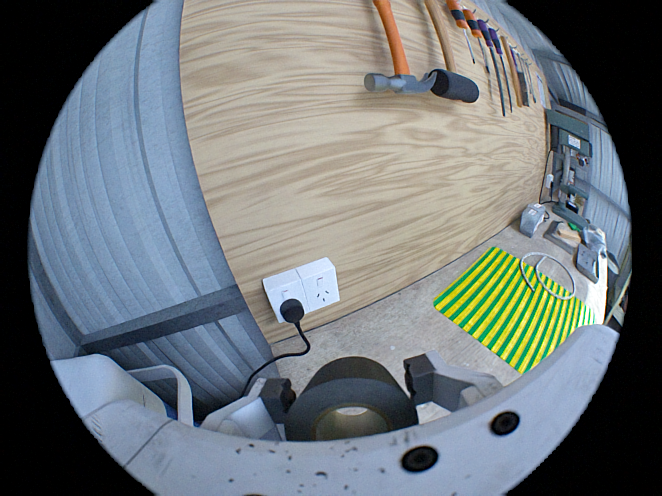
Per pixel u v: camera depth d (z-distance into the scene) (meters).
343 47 0.232
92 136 0.152
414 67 0.282
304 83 0.246
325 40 0.217
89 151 0.161
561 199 0.687
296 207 0.330
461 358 0.337
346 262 0.417
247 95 0.226
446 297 0.476
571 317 0.278
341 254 0.404
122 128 0.195
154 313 0.340
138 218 0.274
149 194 0.275
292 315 0.347
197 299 0.371
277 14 0.168
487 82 0.350
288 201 0.321
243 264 0.335
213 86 0.200
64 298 0.201
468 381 0.053
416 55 0.270
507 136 0.469
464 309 0.433
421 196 0.421
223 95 0.213
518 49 0.314
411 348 0.387
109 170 0.205
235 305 0.376
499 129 0.440
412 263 0.501
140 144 0.227
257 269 0.350
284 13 0.170
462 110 0.363
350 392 0.066
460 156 0.418
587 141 0.329
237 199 0.288
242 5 0.136
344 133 0.304
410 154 0.366
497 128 0.434
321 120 0.282
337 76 0.255
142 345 0.369
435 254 0.527
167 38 0.139
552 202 0.844
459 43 0.271
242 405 0.065
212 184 0.264
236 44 0.178
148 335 0.318
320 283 0.365
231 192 0.280
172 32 0.135
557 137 0.548
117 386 0.084
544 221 0.671
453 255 0.570
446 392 0.062
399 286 0.520
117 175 0.218
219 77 0.197
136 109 0.191
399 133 0.338
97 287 0.262
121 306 0.315
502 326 0.362
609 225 0.656
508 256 0.547
